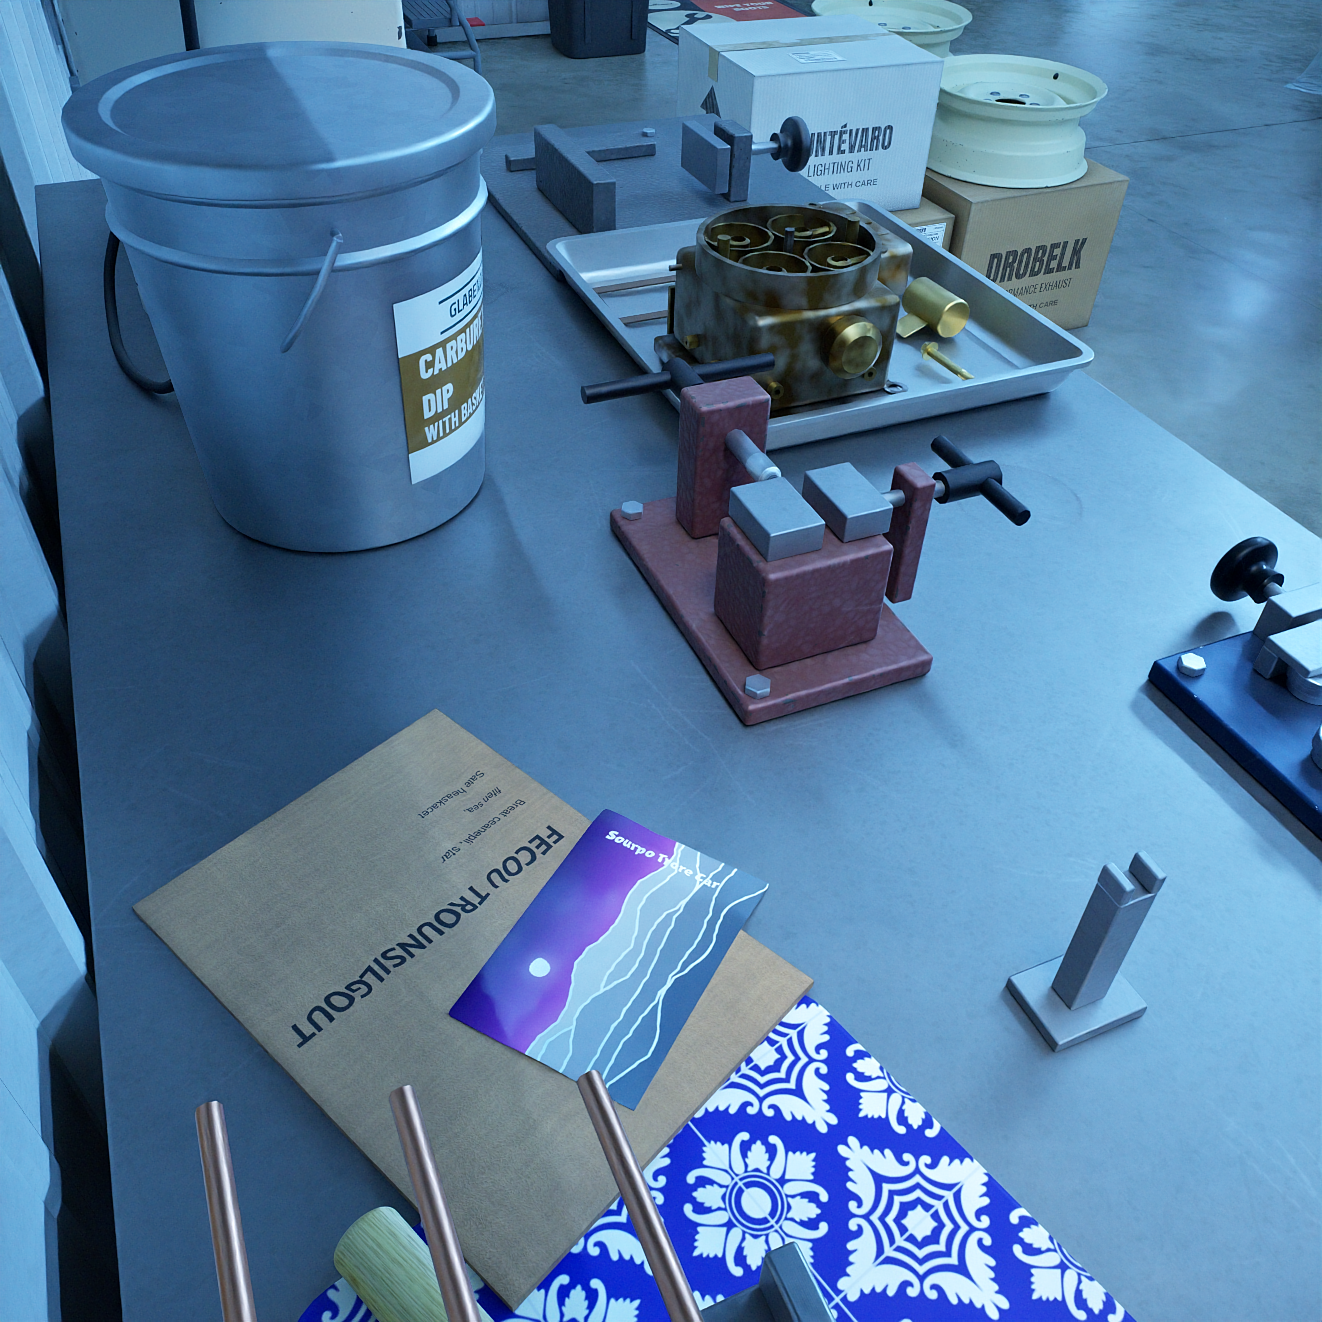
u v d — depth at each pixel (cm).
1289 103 447.7
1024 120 254.4
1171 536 64.7
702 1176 36.9
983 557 62.7
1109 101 442.2
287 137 49.7
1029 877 46.5
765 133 237.5
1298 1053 41.0
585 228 90.6
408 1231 34.2
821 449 70.6
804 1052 40.3
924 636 57.6
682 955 42.7
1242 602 60.4
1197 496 67.9
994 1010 41.9
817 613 52.4
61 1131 41.1
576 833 47.0
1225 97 451.1
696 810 48.6
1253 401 267.6
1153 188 371.9
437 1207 19.1
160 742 50.7
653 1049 39.7
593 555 61.8
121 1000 41.2
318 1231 35.5
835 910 45.0
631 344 73.7
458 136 50.3
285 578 59.6
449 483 62.1
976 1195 36.7
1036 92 273.1
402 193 50.2
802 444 70.9
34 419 73.6
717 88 245.8
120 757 49.9
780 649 52.9
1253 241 340.8
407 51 59.1
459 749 50.3
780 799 49.2
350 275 51.1
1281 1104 39.5
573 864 45.8
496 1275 34.1
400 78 56.6
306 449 56.5
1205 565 62.8
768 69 232.4
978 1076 40.0
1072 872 46.8
